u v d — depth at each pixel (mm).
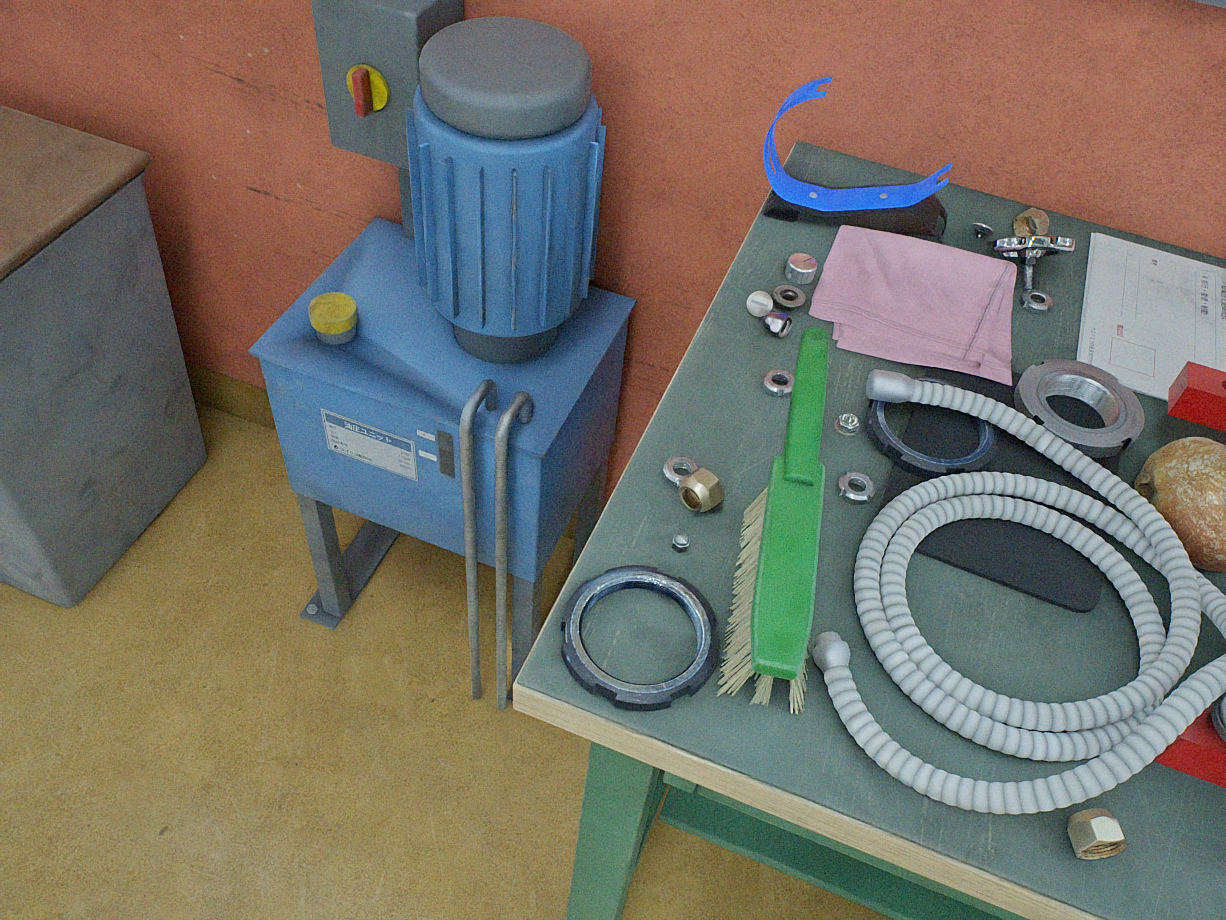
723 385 809
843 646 634
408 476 1214
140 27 1274
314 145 1302
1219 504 698
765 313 864
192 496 1687
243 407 1780
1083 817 574
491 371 1158
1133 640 682
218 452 1752
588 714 619
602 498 1529
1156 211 969
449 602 1594
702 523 717
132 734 1415
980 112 966
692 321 1272
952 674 634
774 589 612
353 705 1469
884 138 1018
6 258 1167
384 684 1494
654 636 654
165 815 1347
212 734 1424
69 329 1310
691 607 658
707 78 1043
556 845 1362
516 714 1480
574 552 1616
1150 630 668
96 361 1380
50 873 1289
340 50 1056
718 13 993
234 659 1501
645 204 1178
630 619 661
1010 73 932
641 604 669
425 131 955
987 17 907
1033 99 940
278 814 1359
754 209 1129
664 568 689
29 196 1241
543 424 1112
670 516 719
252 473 1728
